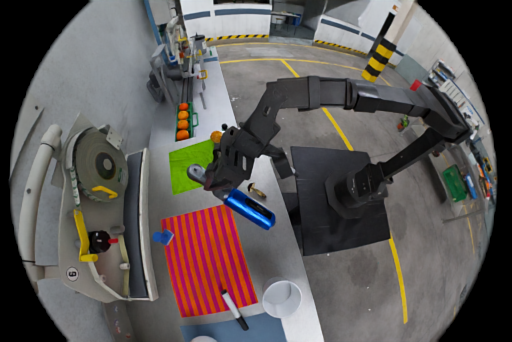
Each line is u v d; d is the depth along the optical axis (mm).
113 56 377
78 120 206
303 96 156
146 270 303
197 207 417
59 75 144
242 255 368
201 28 2391
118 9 275
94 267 180
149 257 337
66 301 113
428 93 110
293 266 364
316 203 481
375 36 2760
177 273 335
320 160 552
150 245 361
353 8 2319
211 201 427
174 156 482
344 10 2653
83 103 271
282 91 156
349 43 3189
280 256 374
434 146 159
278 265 364
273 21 4460
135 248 317
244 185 452
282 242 390
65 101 195
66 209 161
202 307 303
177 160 476
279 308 292
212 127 719
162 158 478
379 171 323
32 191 78
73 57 170
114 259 261
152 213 399
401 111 133
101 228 250
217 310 303
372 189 358
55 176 145
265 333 283
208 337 251
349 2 2264
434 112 102
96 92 325
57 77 139
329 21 2529
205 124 727
